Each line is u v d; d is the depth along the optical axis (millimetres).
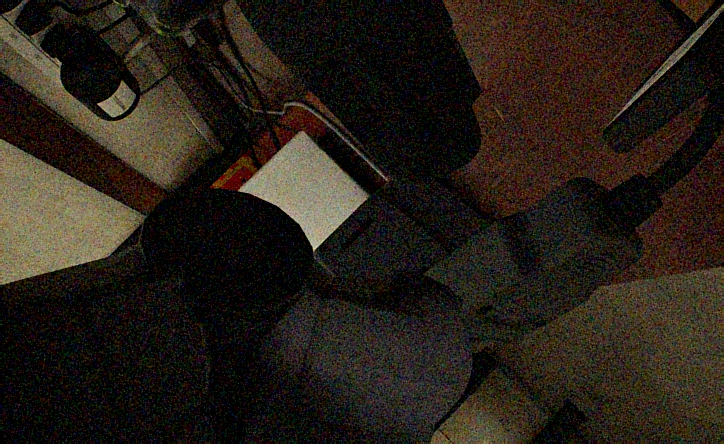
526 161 302
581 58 201
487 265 173
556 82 225
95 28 946
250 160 1755
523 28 215
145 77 1175
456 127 112
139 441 57
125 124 1250
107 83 662
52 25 783
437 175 122
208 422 62
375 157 117
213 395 53
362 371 50
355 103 108
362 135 115
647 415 4250
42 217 1257
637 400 4165
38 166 1107
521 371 7443
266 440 65
